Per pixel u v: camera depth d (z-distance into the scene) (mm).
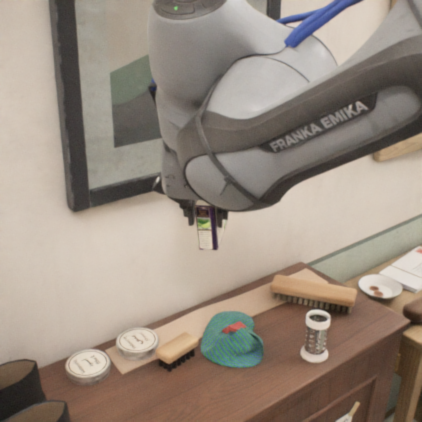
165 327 1061
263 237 1198
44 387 905
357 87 342
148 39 502
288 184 429
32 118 803
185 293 1111
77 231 913
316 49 483
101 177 885
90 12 782
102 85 832
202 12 457
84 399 882
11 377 848
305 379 930
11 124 787
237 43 475
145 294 1048
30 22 754
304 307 1127
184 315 1100
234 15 466
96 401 879
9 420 731
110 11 800
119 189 903
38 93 796
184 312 1109
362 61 342
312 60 477
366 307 1126
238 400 885
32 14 752
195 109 541
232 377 935
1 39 738
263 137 400
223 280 1166
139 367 956
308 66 473
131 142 896
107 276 980
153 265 1036
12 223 838
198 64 489
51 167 847
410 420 1331
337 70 360
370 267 1510
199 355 988
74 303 956
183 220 1045
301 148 394
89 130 844
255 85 453
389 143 366
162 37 478
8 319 887
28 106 793
